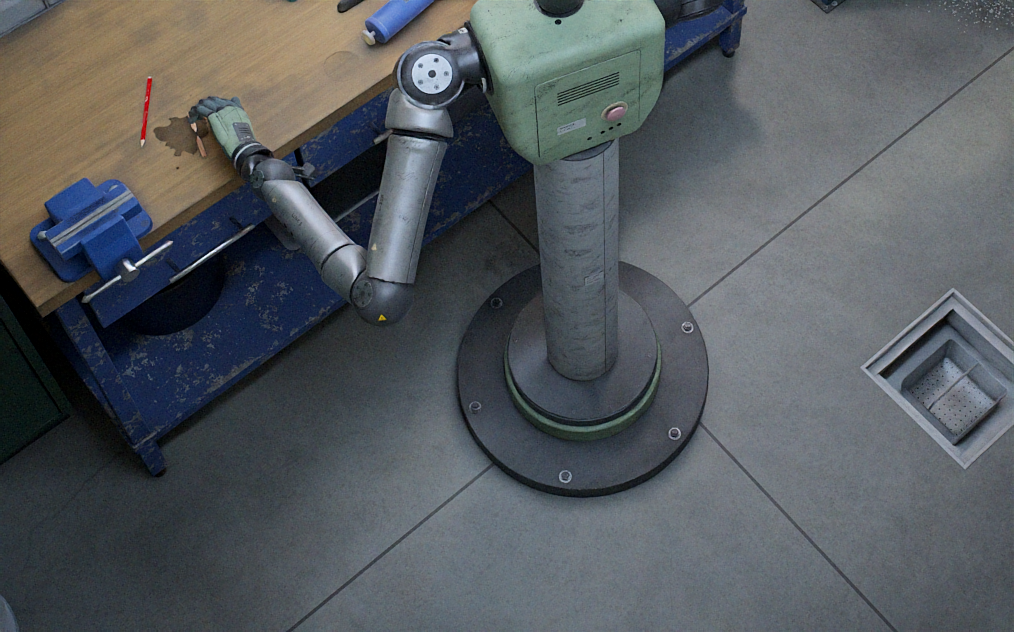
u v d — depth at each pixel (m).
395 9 3.110
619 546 3.479
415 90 2.618
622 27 2.621
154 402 3.456
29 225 2.905
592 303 3.261
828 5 4.294
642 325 3.616
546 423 3.530
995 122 4.090
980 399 3.814
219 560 3.467
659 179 3.994
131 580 3.446
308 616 3.401
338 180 3.762
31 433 3.534
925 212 3.942
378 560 3.464
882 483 3.558
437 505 3.530
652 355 3.575
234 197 3.013
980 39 4.237
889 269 3.854
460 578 3.442
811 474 3.569
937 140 4.060
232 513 3.524
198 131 3.016
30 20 3.160
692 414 3.597
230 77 3.085
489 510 3.524
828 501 3.535
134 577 3.449
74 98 3.059
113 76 3.087
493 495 3.542
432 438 3.616
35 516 3.525
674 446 3.555
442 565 3.458
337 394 3.676
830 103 4.123
